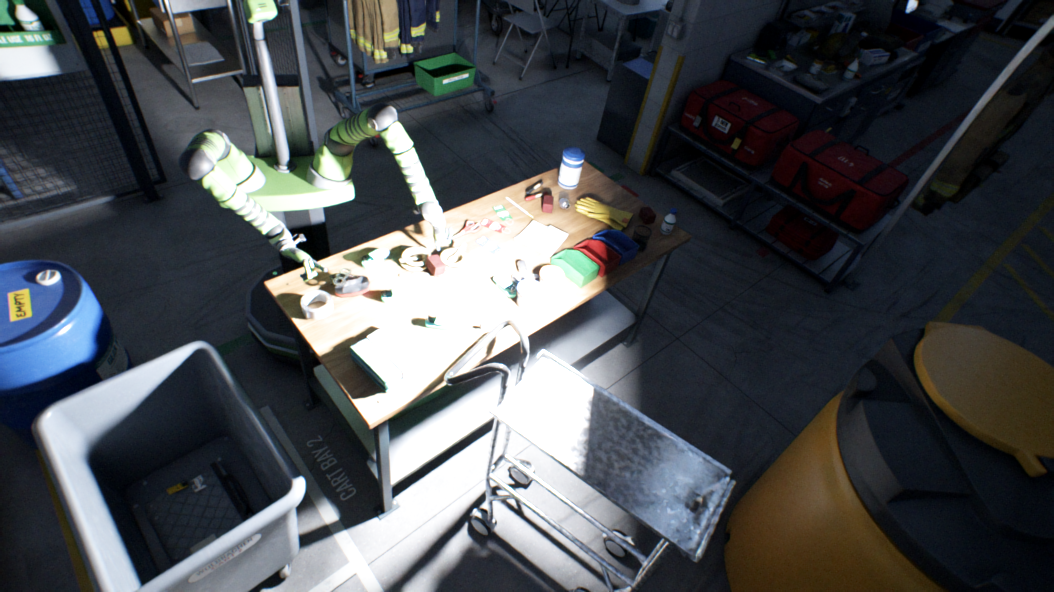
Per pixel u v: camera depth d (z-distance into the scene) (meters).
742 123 4.015
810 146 3.856
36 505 2.441
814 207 3.863
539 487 2.760
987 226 4.875
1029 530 1.589
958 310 4.068
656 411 3.149
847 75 4.337
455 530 2.574
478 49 6.027
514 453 2.865
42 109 4.339
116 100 3.305
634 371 3.321
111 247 3.480
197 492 2.345
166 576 1.682
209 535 2.240
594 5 7.318
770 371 3.456
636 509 1.796
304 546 2.453
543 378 2.093
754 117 4.030
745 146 4.066
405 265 2.462
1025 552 1.602
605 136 4.992
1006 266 4.507
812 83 4.160
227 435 2.590
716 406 3.226
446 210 4.131
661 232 2.863
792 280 4.068
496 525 2.612
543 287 2.431
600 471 1.868
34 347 2.159
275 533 2.011
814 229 4.142
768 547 2.276
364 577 2.398
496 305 2.382
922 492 1.664
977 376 1.897
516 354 2.994
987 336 2.039
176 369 2.238
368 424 1.938
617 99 4.735
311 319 2.213
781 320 3.773
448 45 5.380
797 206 3.933
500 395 2.053
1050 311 4.185
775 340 3.640
